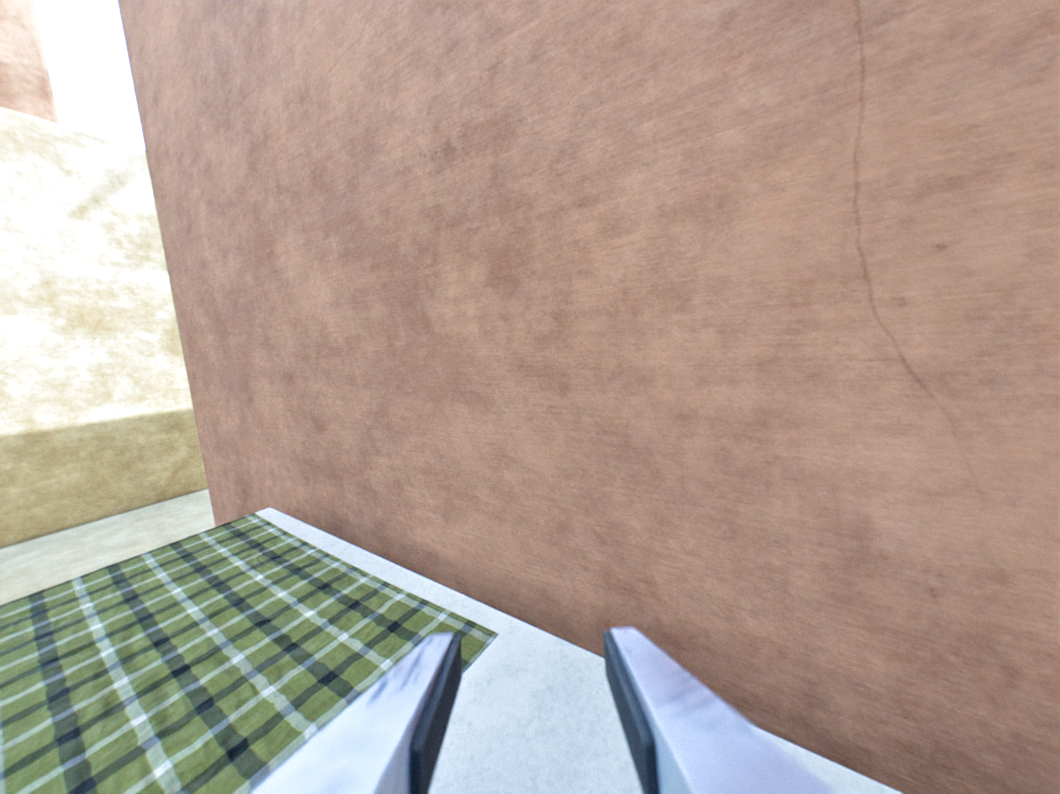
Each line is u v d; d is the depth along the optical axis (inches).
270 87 31.11
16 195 101.36
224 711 15.35
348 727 2.21
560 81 17.57
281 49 29.46
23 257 102.54
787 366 14.35
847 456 13.75
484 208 21.03
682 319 16.17
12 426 101.61
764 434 15.11
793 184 13.45
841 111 12.49
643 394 17.60
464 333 23.25
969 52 10.84
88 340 112.82
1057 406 10.91
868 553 13.83
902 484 13.03
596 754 12.95
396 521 30.34
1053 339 10.77
